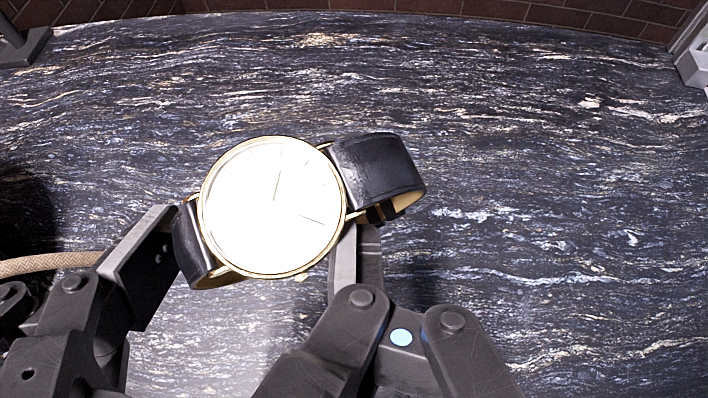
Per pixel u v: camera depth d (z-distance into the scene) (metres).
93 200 0.290
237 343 0.238
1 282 0.261
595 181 0.278
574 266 0.250
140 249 0.097
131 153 0.309
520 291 0.245
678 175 0.277
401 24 0.362
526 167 0.286
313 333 0.070
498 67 0.333
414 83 0.327
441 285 0.250
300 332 0.240
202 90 0.336
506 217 0.269
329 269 0.089
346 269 0.089
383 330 0.075
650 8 0.986
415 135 0.303
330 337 0.069
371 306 0.077
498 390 0.058
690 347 0.218
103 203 0.289
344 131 0.307
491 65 0.334
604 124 0.302
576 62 0.334
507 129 0.302
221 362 0.233
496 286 0.247
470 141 0.298
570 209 0.269
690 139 0.292
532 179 0.281
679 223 0.258
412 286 0.250
